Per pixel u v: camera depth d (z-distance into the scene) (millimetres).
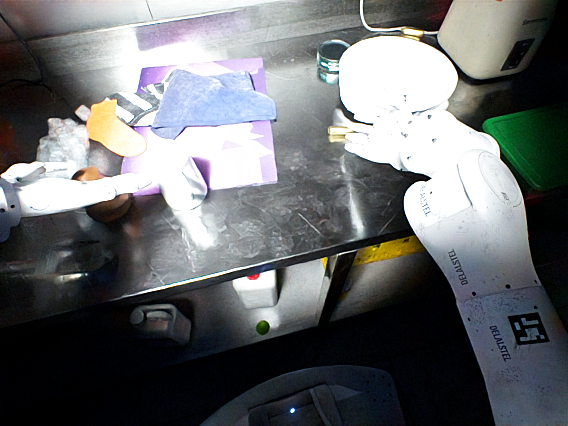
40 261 515
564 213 1162
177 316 961
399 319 1269
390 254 1180
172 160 577
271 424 677
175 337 968
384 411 788
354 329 1253
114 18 761
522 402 273
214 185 621
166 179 515
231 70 804
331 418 707
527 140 654
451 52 793
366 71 761
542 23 670
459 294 334
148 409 1126
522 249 312
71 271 500
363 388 814
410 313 1281
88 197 392
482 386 1146
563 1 831
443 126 361
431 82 726
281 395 859
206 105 692
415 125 402
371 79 757
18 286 526
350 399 802
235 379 1170
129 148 670
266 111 709
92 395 1151
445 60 701
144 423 1105
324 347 1221
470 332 322
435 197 359
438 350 1209
